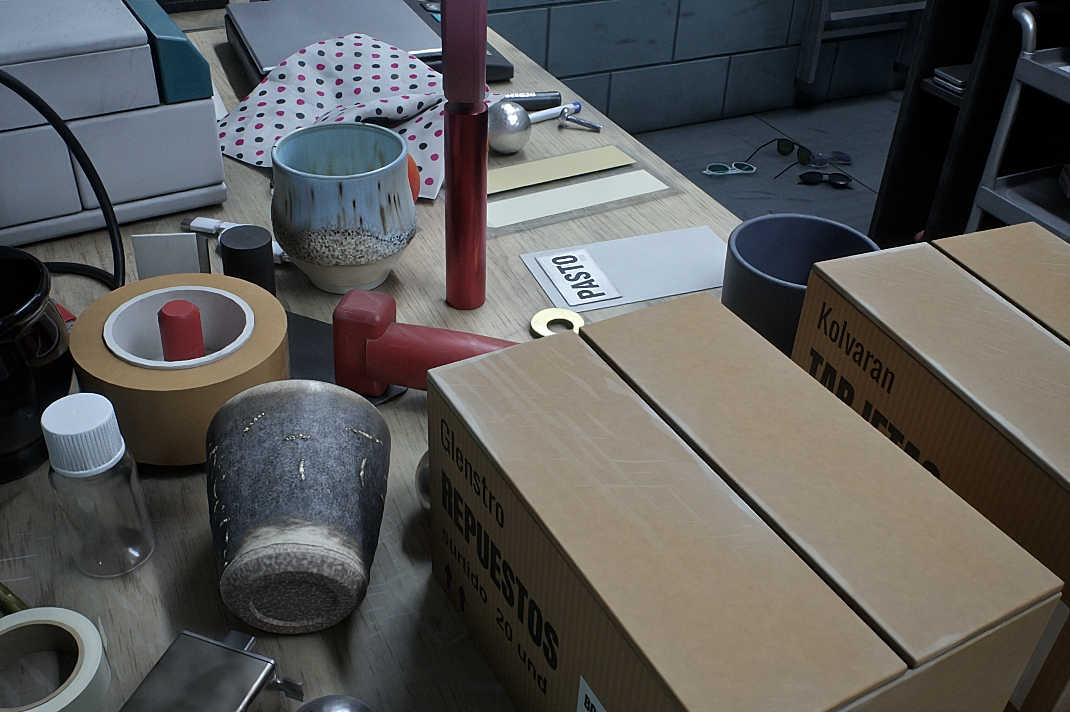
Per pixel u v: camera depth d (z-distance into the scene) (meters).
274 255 0.701
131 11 0.721
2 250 0.521
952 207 2.008
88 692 0.411
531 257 0.727
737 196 2.694
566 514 0.353
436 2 1.131
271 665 0.407
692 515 0.355
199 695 0.394
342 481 0.441
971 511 0.361
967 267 0.501
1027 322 0.462
